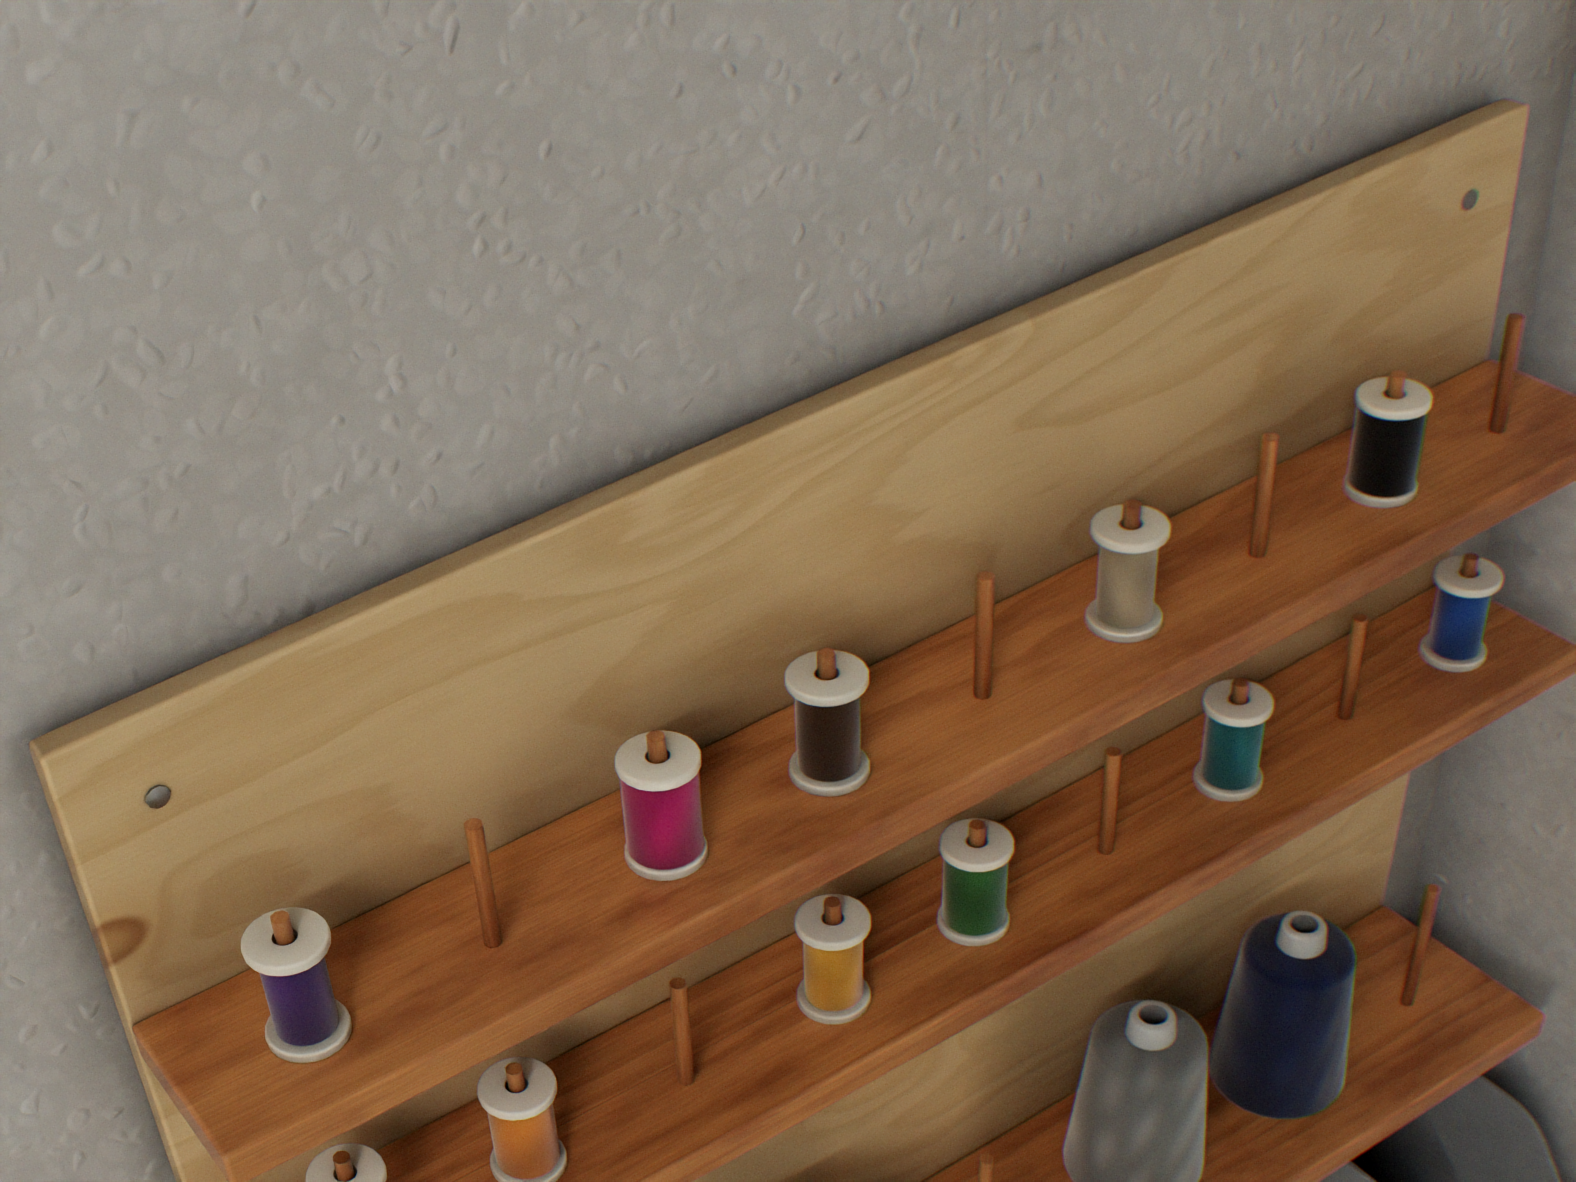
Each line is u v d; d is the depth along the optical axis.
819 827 0.676
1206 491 0.768
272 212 0.560
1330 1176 0.976
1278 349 0.744
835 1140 0.888
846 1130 0.888
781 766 0.702
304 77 0.542
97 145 0.528
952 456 0.698
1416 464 0.733
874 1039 0.746
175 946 0.663
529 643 0.660
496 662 0.658
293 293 0.576
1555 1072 1.002
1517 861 0.970
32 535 0.582
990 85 0.641
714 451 0.656
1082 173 0.678
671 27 0.581
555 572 0.649
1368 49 0.706
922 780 0.683
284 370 0.588
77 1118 0.709
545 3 0.560
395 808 0.672
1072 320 0.688
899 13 0.612
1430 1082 0.913
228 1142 0.625
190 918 0.660
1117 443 0.731
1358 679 0.836
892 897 0.798
